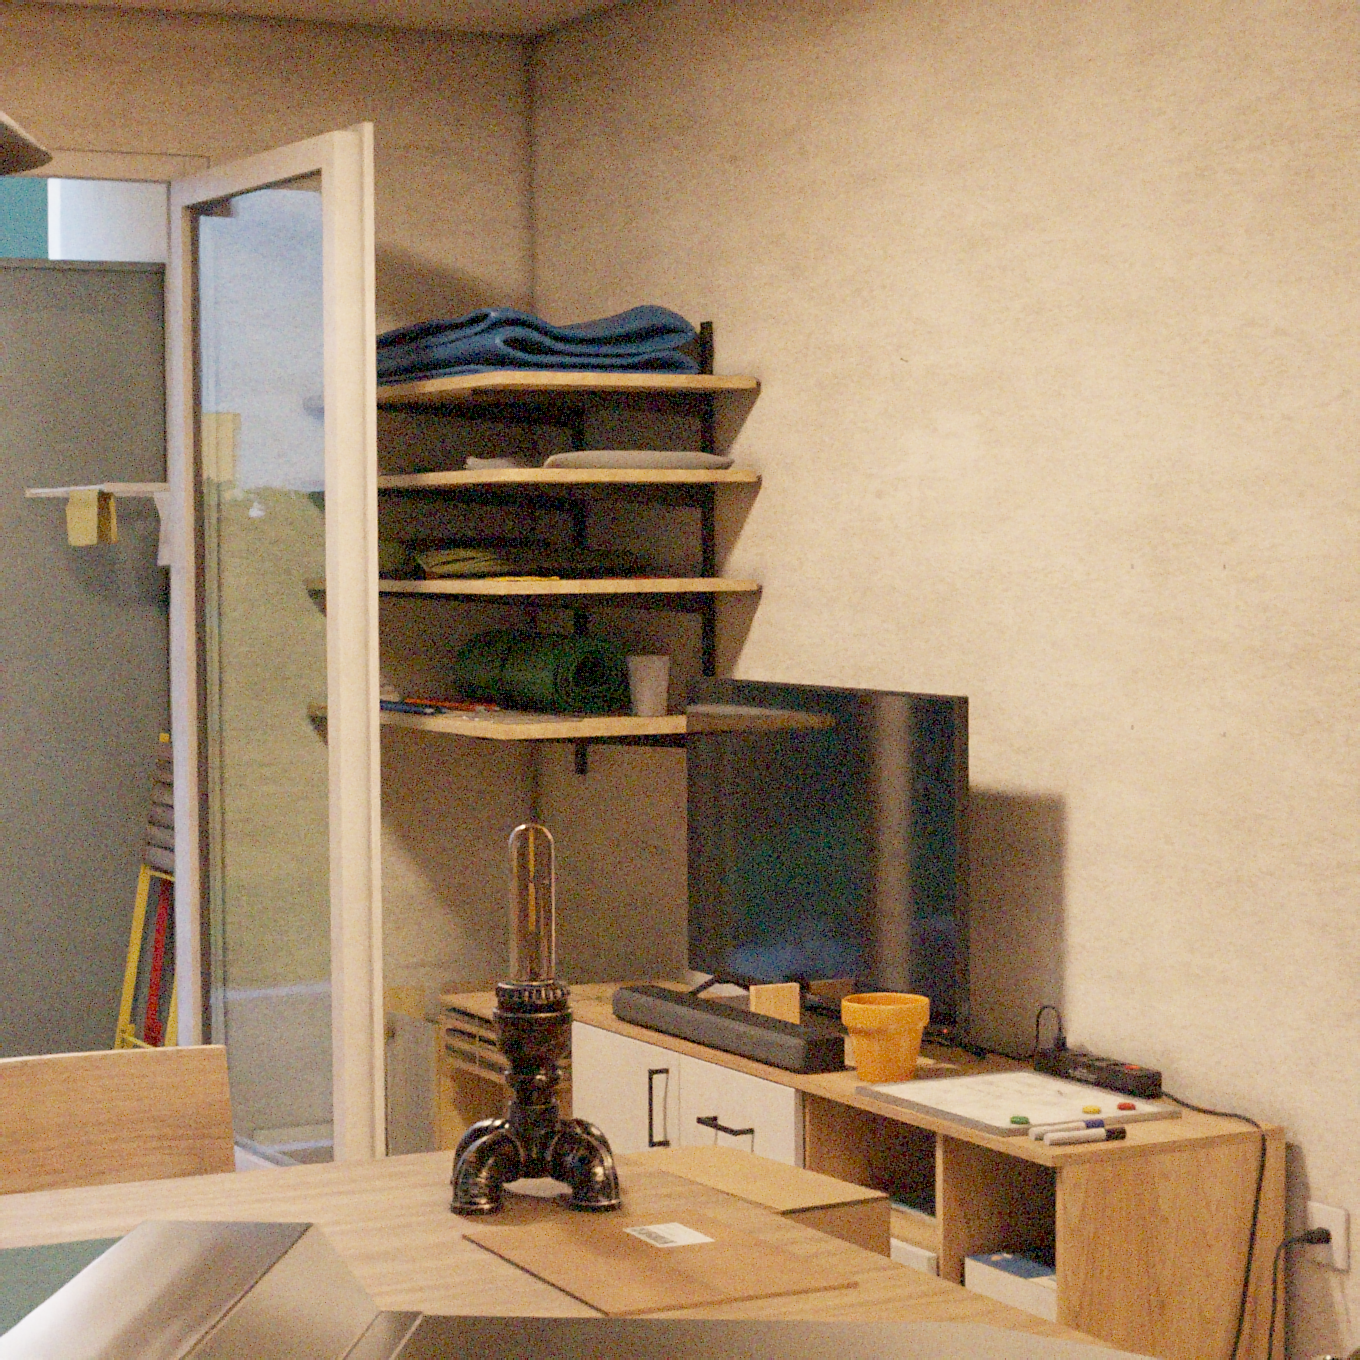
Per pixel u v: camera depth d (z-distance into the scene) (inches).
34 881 306.37
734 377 234.41
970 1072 199.92
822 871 213.57
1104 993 197.82
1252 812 183.75
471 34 268.98
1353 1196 176.33
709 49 241.91
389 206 266.06
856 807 209.24
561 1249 98.10
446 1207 105.04
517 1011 105.52
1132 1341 175.87
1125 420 194.11
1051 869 202.81
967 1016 198.83
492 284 270.75
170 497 270.09
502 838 273.08
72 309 306.08
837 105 224.63
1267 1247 180.09
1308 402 178.07
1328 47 175.51
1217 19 184.55
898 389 218.22
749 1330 62.68
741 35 237.22
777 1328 62.82
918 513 216.30
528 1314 90.31
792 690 216.64
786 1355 60.71
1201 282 186.74
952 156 211.09
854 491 224.01
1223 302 184.88
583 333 235.48
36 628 305.57
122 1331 55.41
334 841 228.98
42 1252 97.79
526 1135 105.73
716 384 233.72
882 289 219.77
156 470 310.64
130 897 310.97
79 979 308.83
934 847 200.53
